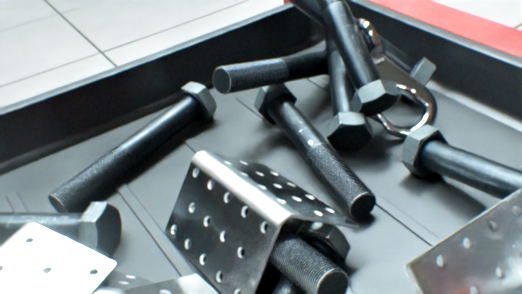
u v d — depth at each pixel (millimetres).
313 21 594
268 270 362
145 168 462
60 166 478
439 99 490
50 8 1300
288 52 586
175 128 475
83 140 504
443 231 372
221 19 1159
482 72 466
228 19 1155
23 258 319
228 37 552
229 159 397
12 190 460
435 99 456
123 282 344
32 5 1324
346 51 443
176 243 386
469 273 297
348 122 424
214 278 349
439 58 497
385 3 614
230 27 554
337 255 340
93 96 504
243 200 343
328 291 293
